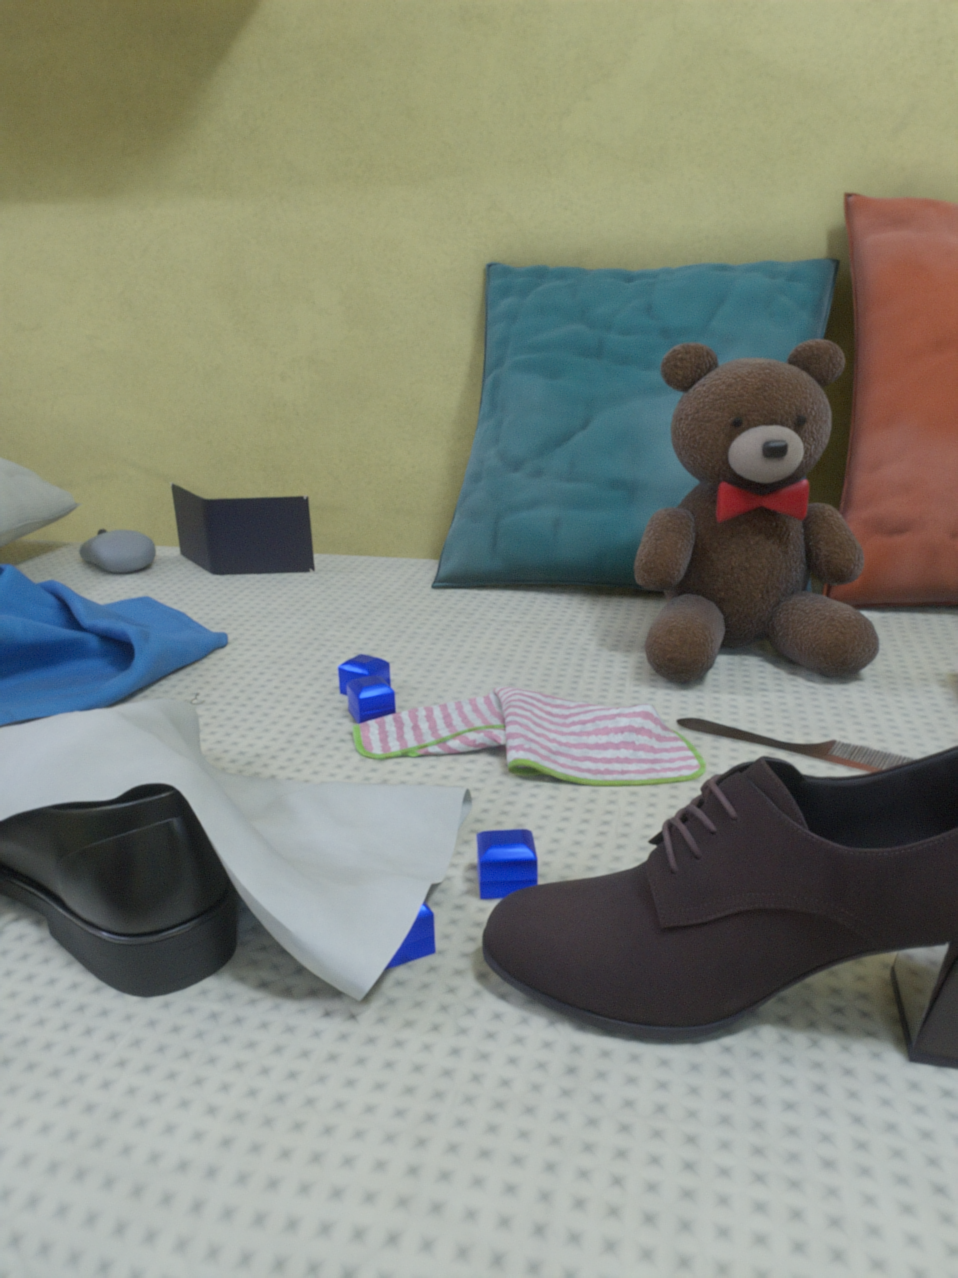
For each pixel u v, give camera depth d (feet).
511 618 2.929
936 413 2.729
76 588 3.319
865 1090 1.224
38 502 3.481
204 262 3.740
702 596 2.509
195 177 3.631
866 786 1.330
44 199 3.810
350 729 2.236
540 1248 1.037
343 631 2.855
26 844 1.529
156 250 3.770
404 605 3.067
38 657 2.535
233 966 1.473
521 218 3.399
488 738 2.073
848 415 3.364
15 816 1.557
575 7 3.131
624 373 3.097
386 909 1.438
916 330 2.786
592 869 1.691
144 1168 1.143
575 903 1.368
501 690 2.293
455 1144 1.157
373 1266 1.032
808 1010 1.358
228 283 3.746
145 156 3.650
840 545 2.436
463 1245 1.044
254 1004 1.395
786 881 1.208
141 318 3.887
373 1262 1.036
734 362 2.370
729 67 3.085
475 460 3.160
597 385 3.095
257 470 3.999
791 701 2.324
